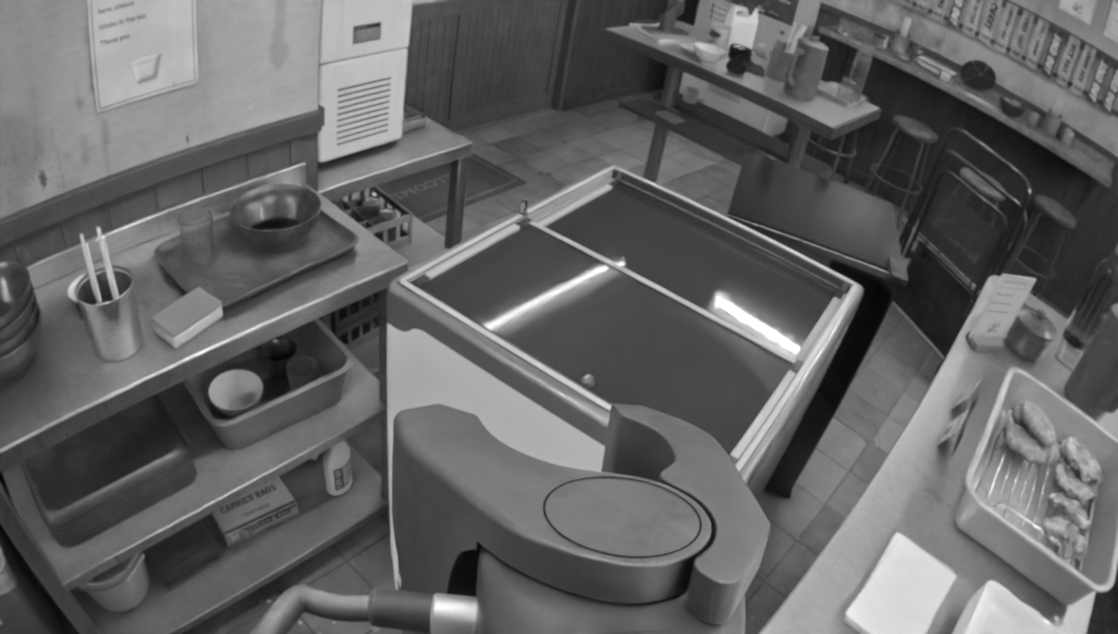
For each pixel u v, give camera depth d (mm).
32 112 934
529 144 3810
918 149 3796
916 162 3537
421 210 3108
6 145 922
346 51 1528
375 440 2072
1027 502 880
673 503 170
